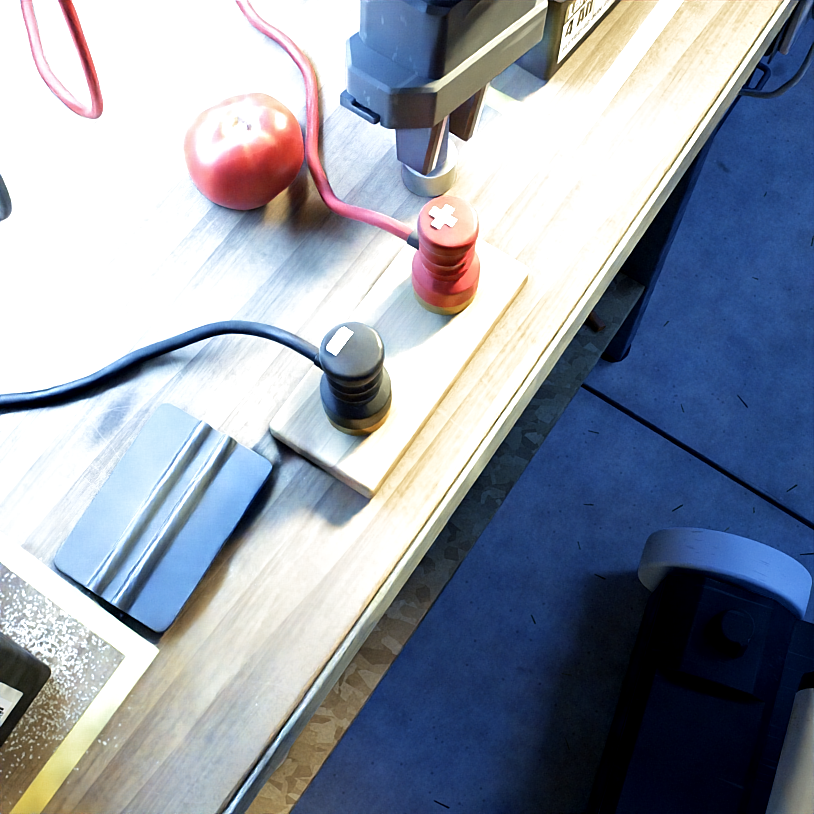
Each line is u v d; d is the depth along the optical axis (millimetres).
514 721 1448
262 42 720
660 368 1615
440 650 1481
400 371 624
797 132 1751
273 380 639
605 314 1393
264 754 572
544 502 1548
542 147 690
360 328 558
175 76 712
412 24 534
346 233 671
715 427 1583
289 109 702
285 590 598
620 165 686
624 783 1237
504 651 1479
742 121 1758
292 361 643
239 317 653
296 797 1201
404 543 607
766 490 1551
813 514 1538
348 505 614
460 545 1295
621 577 1512
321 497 616
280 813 1195
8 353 647
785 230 1690
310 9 729
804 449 1570
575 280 659
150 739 572
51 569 603
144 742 571
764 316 1641
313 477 620
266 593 598
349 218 635
